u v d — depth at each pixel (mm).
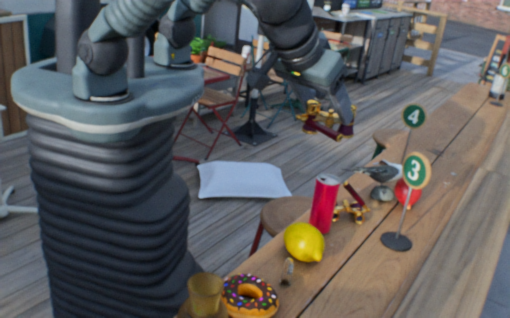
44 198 1313
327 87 666
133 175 1202
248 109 4725
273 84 6105
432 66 7742
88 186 1197
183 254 1466
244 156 3837
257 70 641
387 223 1125
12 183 2988
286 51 632
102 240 1281
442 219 1119
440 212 1210
